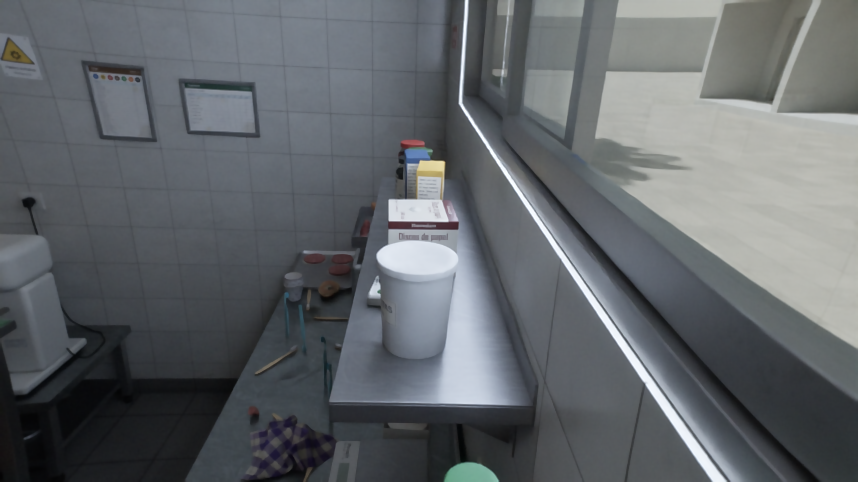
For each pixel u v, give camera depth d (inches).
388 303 26.67
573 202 21.60
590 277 18.28
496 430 29.75
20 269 86.32
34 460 94.26
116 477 96.69
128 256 105.42
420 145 57.26
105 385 111.15
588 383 17.53
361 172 99.91
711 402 11.17
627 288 15.89
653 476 13.07
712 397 11.24
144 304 109.31
